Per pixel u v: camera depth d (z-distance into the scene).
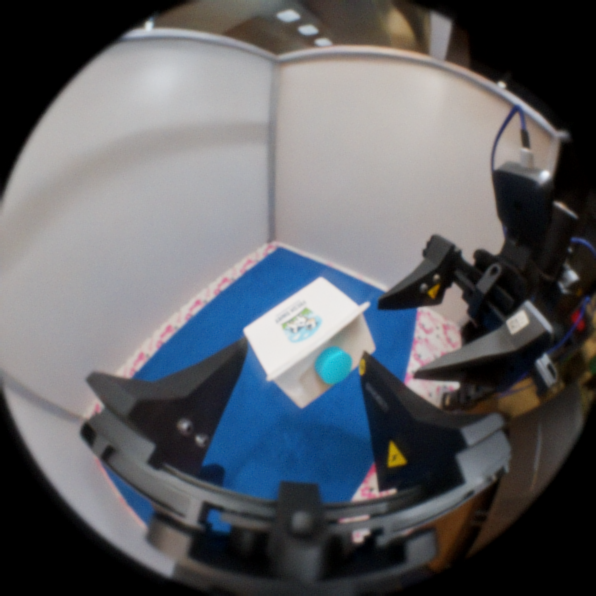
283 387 0.087
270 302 0.563
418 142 0.290
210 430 0.061
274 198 0.665
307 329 0.095
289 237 0.760
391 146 0.341
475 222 0.321
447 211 0.364
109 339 0.288
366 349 0.104
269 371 0.084
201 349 0.430
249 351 0.444
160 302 0.432
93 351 0.238
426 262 0.117
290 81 0.298
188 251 0.461
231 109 0.298
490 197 0.248
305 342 0.091
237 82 0.236
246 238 0.669
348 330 0.096
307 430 0.318
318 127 0.399
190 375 0.057
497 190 0.056
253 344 0.097
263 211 0.677
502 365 0.057
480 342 0.057
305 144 0.460
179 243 0.421
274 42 0.371
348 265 0.689
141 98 0.099
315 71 0.247
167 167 0.275
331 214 0.592
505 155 0.139
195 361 0.403
